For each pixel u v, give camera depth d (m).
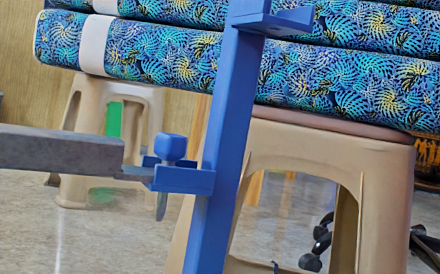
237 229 1.701
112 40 0.690
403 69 0.585
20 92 2.687
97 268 1.156
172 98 3.046
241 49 0.339
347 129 0.608
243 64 0.341
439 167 3.441
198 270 0.352
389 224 0.598
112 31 0.691
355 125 0.610
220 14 0.663
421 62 0.589
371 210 0.599
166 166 0.323
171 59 0.665
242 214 1.928
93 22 0.700
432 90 0.578
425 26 0.595
